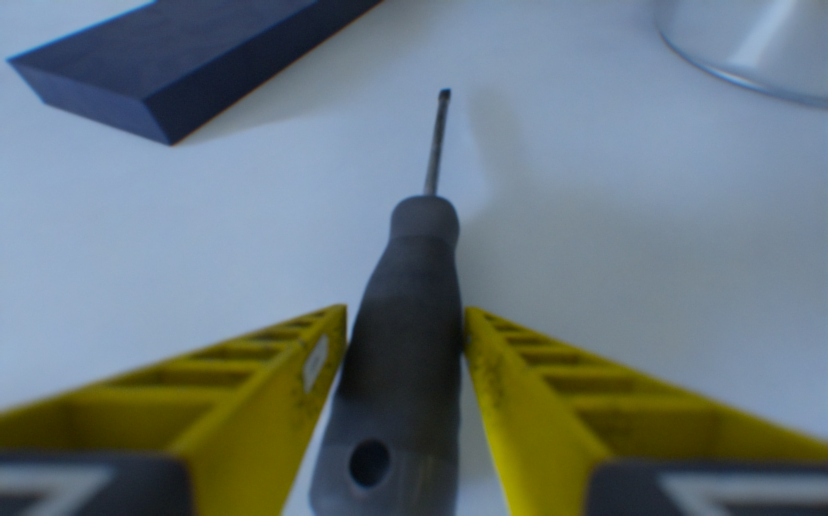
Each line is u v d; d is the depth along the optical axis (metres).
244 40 0.204
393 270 0.103
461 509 0.092
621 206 0.159
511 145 0.187
